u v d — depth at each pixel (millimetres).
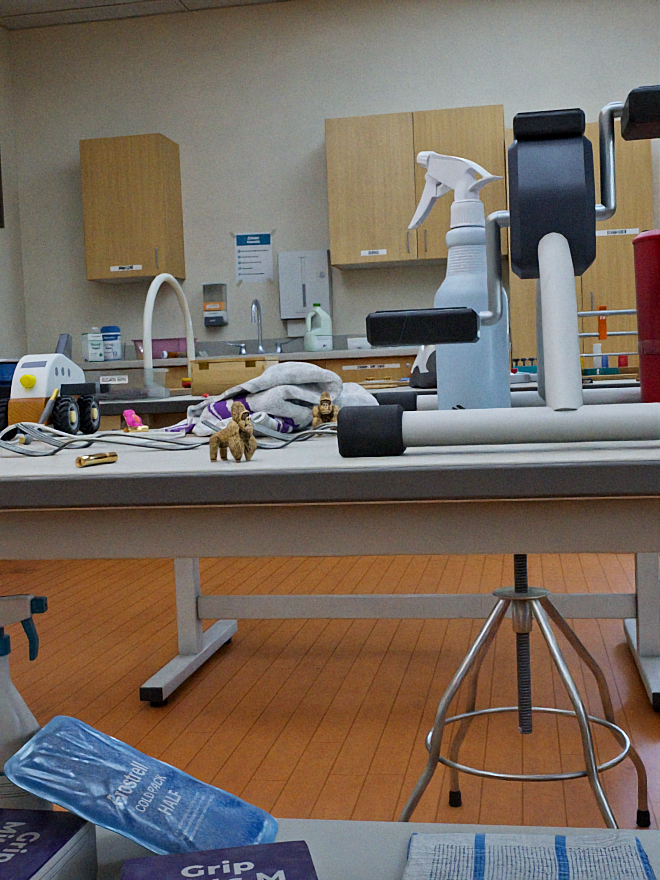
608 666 2783
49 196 6188
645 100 852
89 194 5801
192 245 6061
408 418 729
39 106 6158
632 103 856
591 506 692
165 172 5784
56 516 757
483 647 1811
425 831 1151
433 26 5742
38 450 963
